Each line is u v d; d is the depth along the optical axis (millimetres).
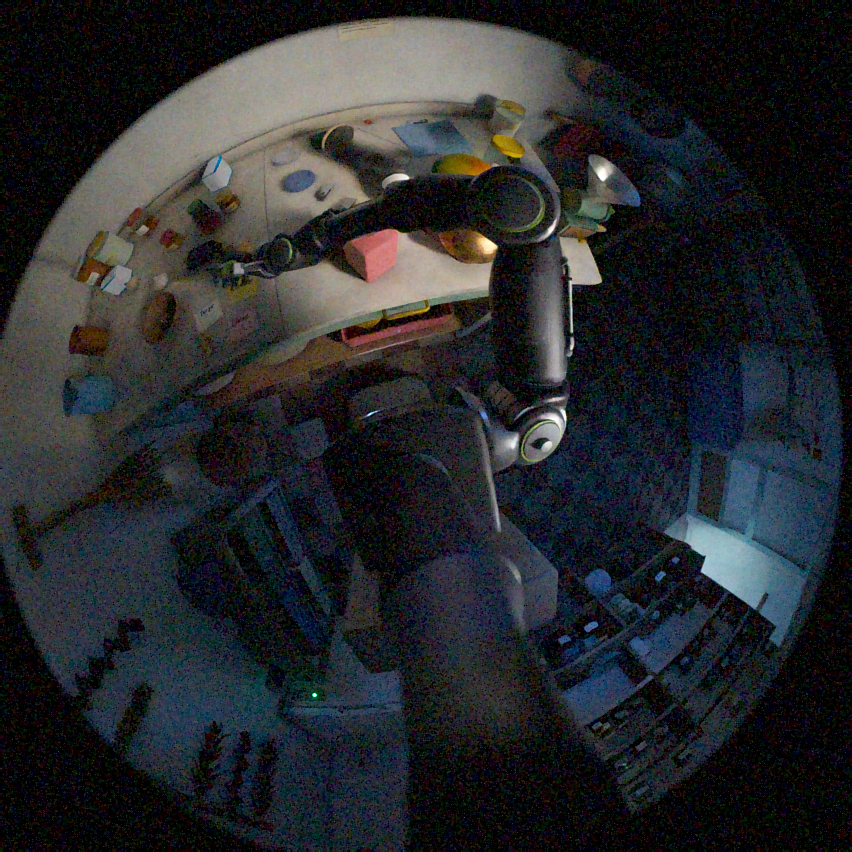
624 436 1591
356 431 244
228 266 309
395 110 337
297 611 1076
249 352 495
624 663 929
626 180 251
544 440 280
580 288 1357
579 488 1616
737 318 830
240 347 487
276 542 1313
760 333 611
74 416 337
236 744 403
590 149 395
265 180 389
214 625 777
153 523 673
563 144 417
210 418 1261
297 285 477
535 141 488
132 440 646
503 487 1542
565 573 1733
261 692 785
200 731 313
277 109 207
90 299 325
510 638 53
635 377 1518
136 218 237
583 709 820
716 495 1430
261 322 483
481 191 160
